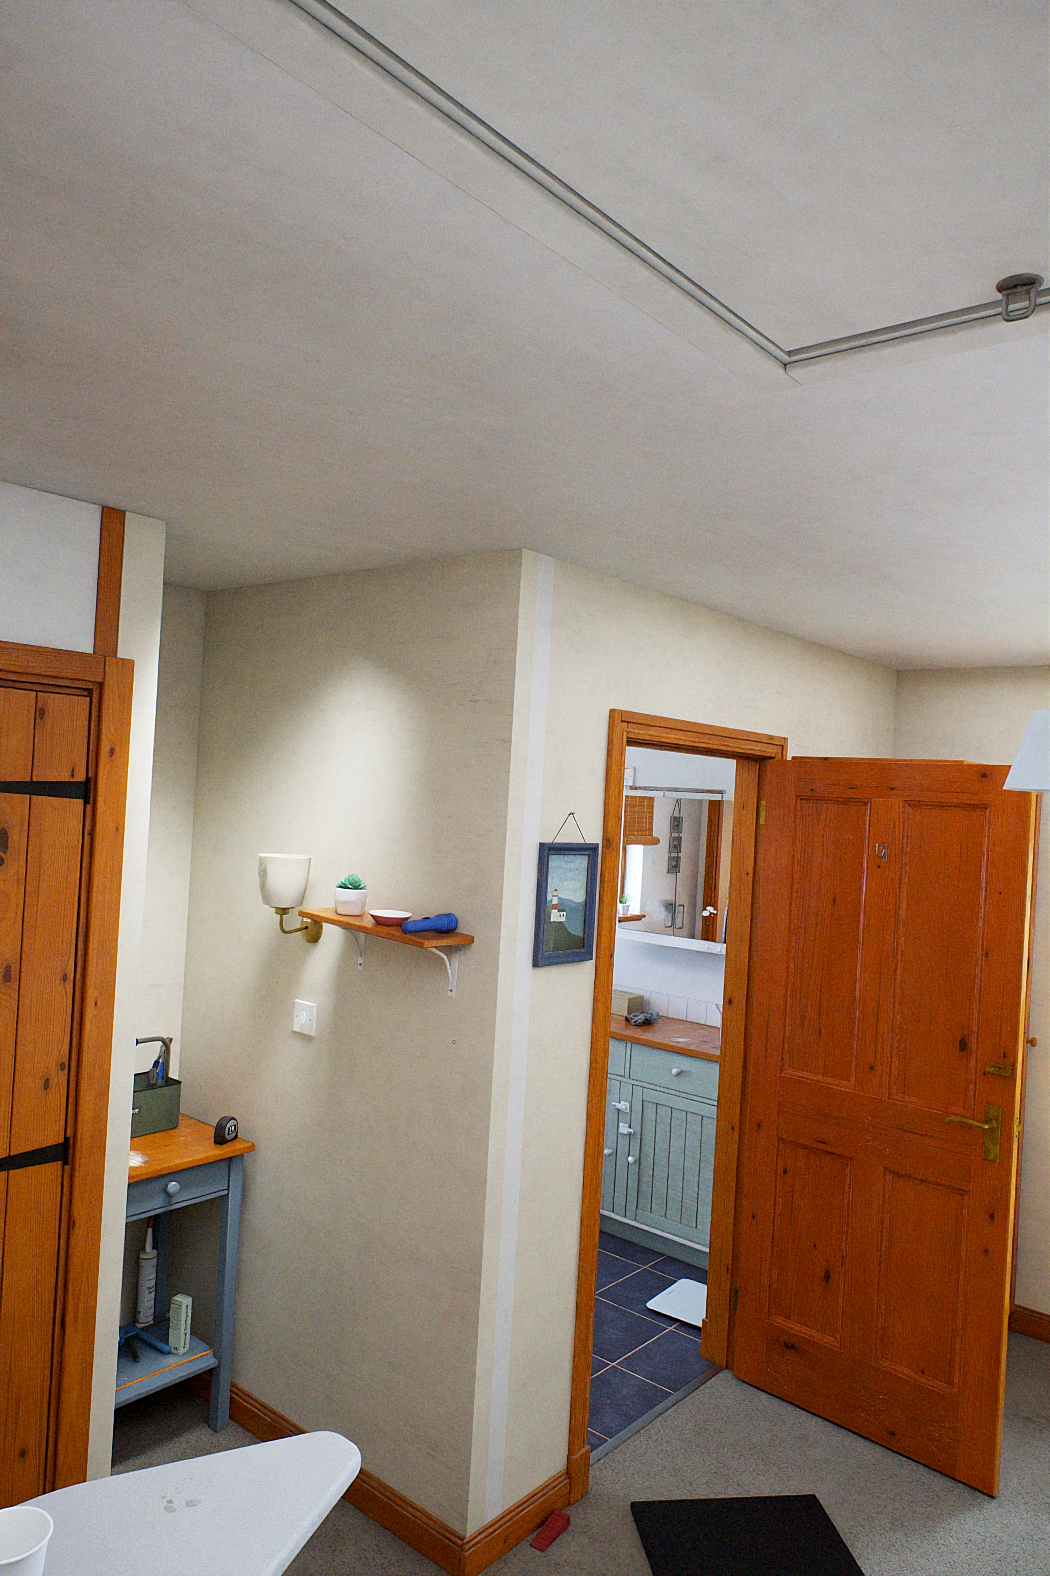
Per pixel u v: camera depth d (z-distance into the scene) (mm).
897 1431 3085
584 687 2723
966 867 3035
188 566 2973
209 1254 3201
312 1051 2936
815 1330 3278
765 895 3441
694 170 986
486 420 1674
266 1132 3050
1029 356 1335
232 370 1528
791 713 3590
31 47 867
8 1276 2249
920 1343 3064
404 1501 2628
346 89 875
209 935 3269
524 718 2551
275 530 2488
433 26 820
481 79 877
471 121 929
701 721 3158
